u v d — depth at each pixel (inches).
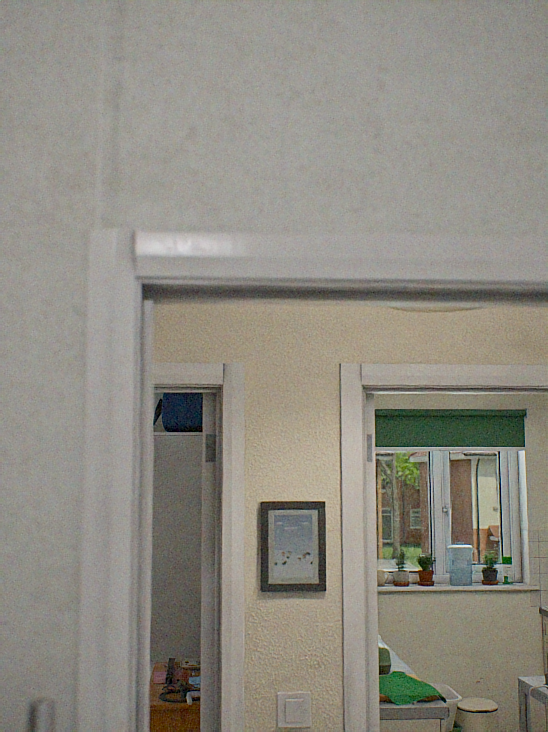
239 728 89.12
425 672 222.50
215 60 44.70
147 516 43.32
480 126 45.18
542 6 46.24
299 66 44.95
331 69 45.04
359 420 94.01
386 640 222.86
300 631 91.33
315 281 43.59
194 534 182.14
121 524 41.06
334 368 95.00
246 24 45.05
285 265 43.05
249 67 44.77
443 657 223.25
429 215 44.41
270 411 93.97
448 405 231.40
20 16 44.32
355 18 45.47
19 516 41.28
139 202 43.53
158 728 142.16
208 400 97.93
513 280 43.89
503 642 224.69
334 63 45.09
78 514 41.47
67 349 42.40
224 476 92.38
